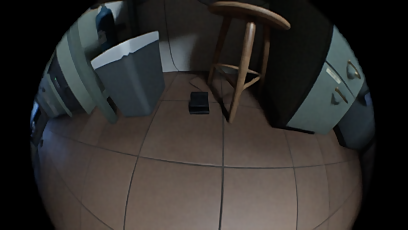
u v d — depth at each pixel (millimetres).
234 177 349
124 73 274
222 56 630
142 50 282
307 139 436
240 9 130
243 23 385
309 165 356
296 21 113
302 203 269
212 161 380
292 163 368
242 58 271
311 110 264
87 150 377
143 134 435
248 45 232
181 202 304
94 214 220
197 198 313
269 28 225
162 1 244
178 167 366
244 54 258
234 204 301
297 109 285
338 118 226
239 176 351
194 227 262
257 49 528
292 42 207
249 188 327
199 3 289
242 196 314
